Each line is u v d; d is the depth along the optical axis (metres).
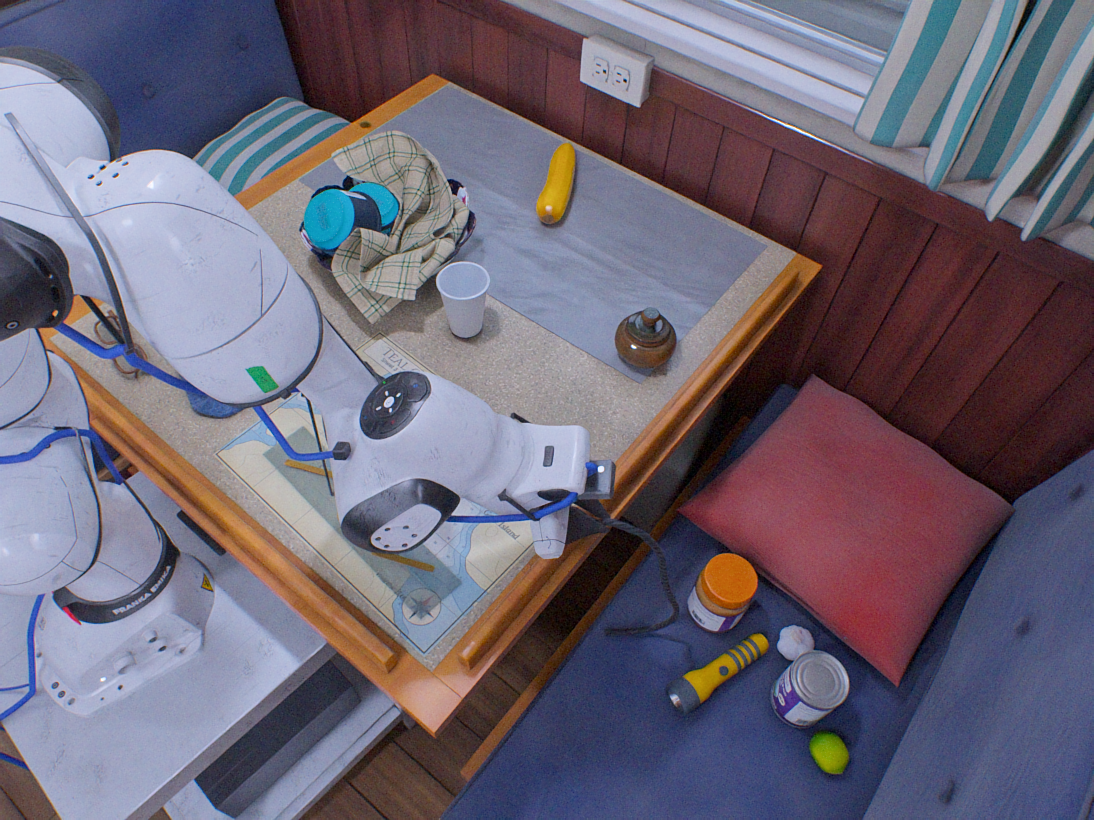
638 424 1.006
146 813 0.870
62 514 0.647
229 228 0.487
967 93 0.804
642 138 1.281
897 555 1.057
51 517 0.638
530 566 0.887
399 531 0.694
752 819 0.976
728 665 1.046
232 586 0.996
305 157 1.313
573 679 1.078
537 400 1.024
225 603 0.982
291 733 1.234
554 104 1.356
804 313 1.301
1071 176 0.779
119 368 1.020
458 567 0.883
